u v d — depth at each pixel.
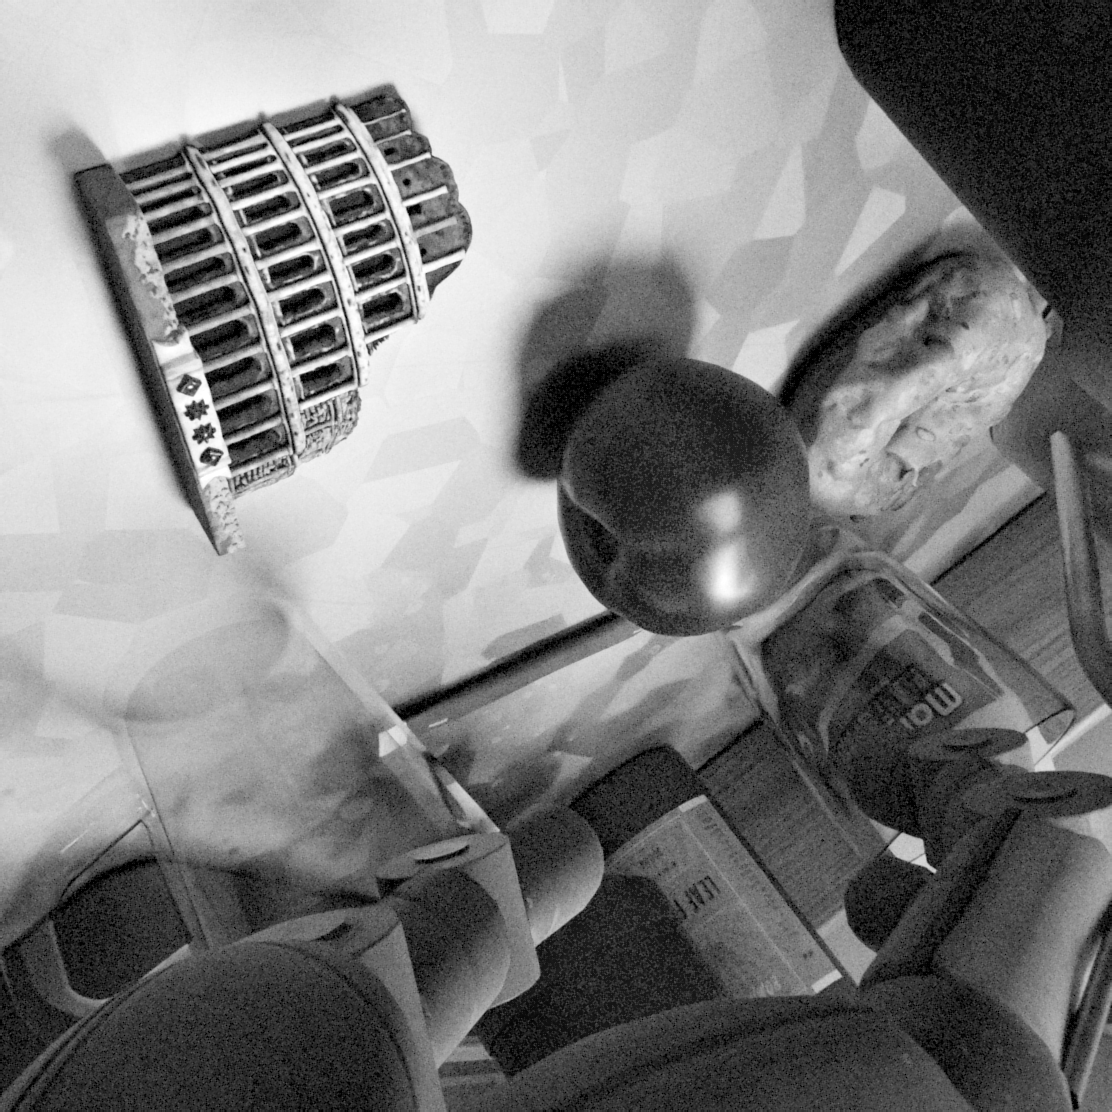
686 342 0.284
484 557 0.303
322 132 0.182
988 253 0.337
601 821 0.464
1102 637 0.350
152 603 0.244
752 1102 0.070
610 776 0.472
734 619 0.263
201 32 0.163
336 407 0.216
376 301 0.205
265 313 0.187
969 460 0.447
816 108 0.248
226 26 0.164
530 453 0.281
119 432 0.206
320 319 0.195
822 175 0.266
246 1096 0.074
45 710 0.250
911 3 0.206
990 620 0.514
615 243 0.243
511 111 0.203
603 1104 0.070
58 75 0.156
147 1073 0.073
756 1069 0.072
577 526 0.267
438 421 0.253
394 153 0.187
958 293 0.311
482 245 0.223
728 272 0.273
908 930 0.097
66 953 0.300
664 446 0.239
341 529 0.262
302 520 0.252
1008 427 0.417
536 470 0.288
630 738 0.460
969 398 0.350
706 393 0.247
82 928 0.302
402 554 0.282
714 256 0.266
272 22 0.168
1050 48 0.181
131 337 0.193
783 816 0.515
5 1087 0.291
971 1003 0.083
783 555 0.254
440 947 0.126
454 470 0.269
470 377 0.249
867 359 0.312
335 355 0.202
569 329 0.255
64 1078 0.073
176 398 0.185
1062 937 0.100
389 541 0.275
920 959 0.090
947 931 0.095
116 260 0.167
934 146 0.218
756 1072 0.072
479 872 0.144
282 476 0.226
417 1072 0.096
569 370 0.266
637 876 0.391
